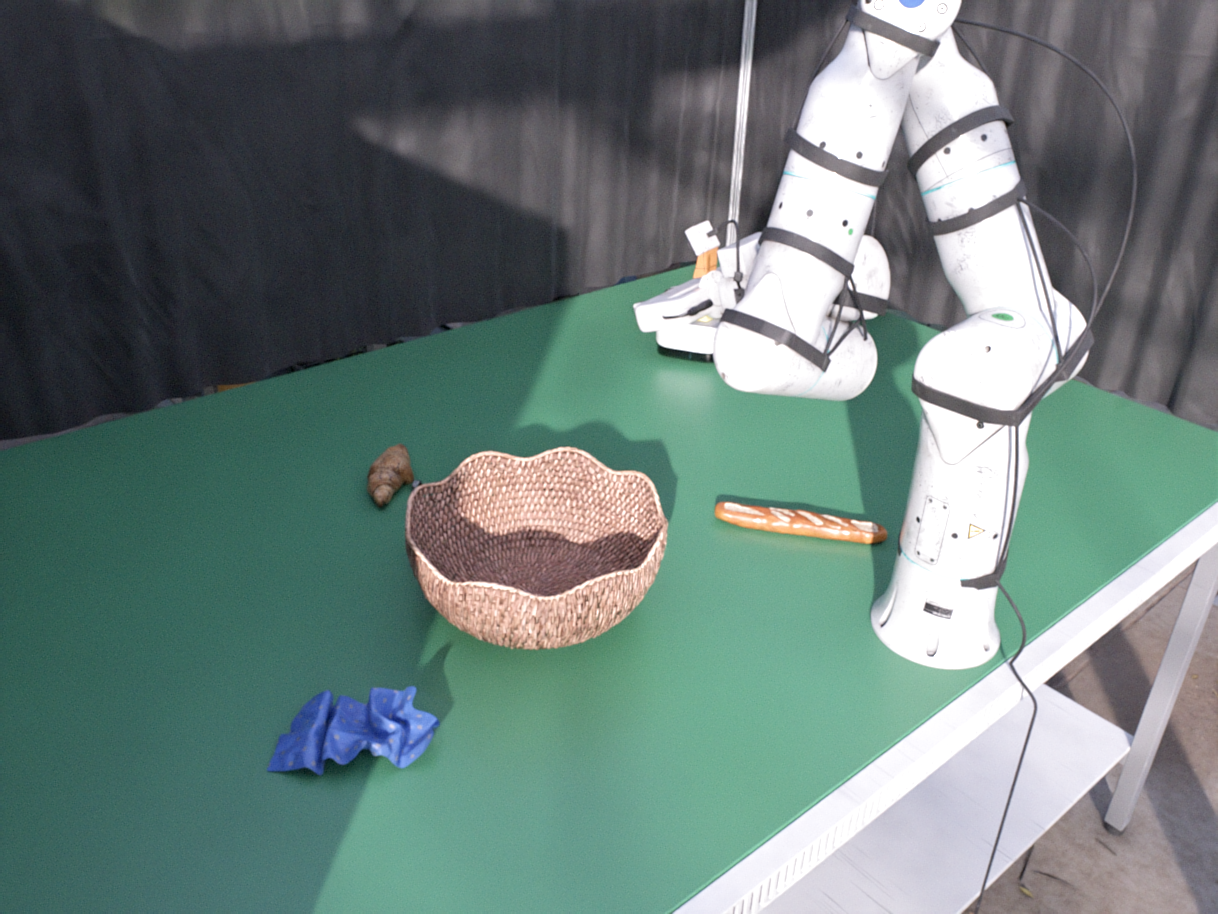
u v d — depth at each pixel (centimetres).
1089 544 150.3
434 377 194.2
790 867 101.9
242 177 175.6
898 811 193.8
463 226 208.8
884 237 225.9
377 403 184.2
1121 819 216.5
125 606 132.2
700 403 187.4
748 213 255.6
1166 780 233.3
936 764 117.3
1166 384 190.2
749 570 142.5
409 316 209.0
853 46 107.1
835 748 113.6
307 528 148.8
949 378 110.8
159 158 166.1
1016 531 152.8
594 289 434.9
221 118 169.5
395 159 193.8
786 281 111.6
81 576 137.5
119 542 144.6
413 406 183.5
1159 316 185.8
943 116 111.0
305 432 174.1
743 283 128.1
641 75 225.0
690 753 112.4
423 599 135.0
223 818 103.2
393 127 191.0
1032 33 188.5
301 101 178.4
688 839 102.4
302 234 188.1
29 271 159.8
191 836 101.2
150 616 130.6
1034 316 113.2
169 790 106.1
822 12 222.1
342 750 109.4
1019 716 216.9
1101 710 252.7
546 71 206.4
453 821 103.6
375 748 107.9
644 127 231.2
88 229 163.6
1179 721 249.8
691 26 227.7
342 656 124.9
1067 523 155.1
